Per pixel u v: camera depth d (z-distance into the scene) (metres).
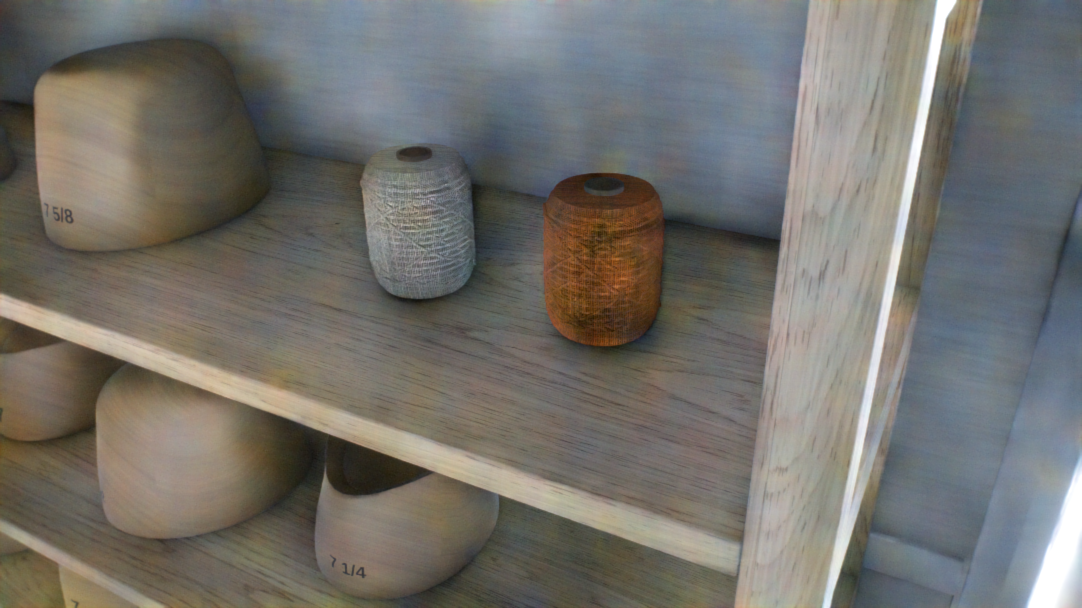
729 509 0.422
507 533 0.805
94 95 0.659
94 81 0.662
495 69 0.753
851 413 0.345
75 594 1.047
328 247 0.696
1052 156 0.577
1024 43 0.556
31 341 0.929
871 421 0.481
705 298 0.609
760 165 0.677
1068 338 0.608
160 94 0.681
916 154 0.314
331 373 0.535
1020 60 0.562
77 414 0.944
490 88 0.763
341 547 0.724
